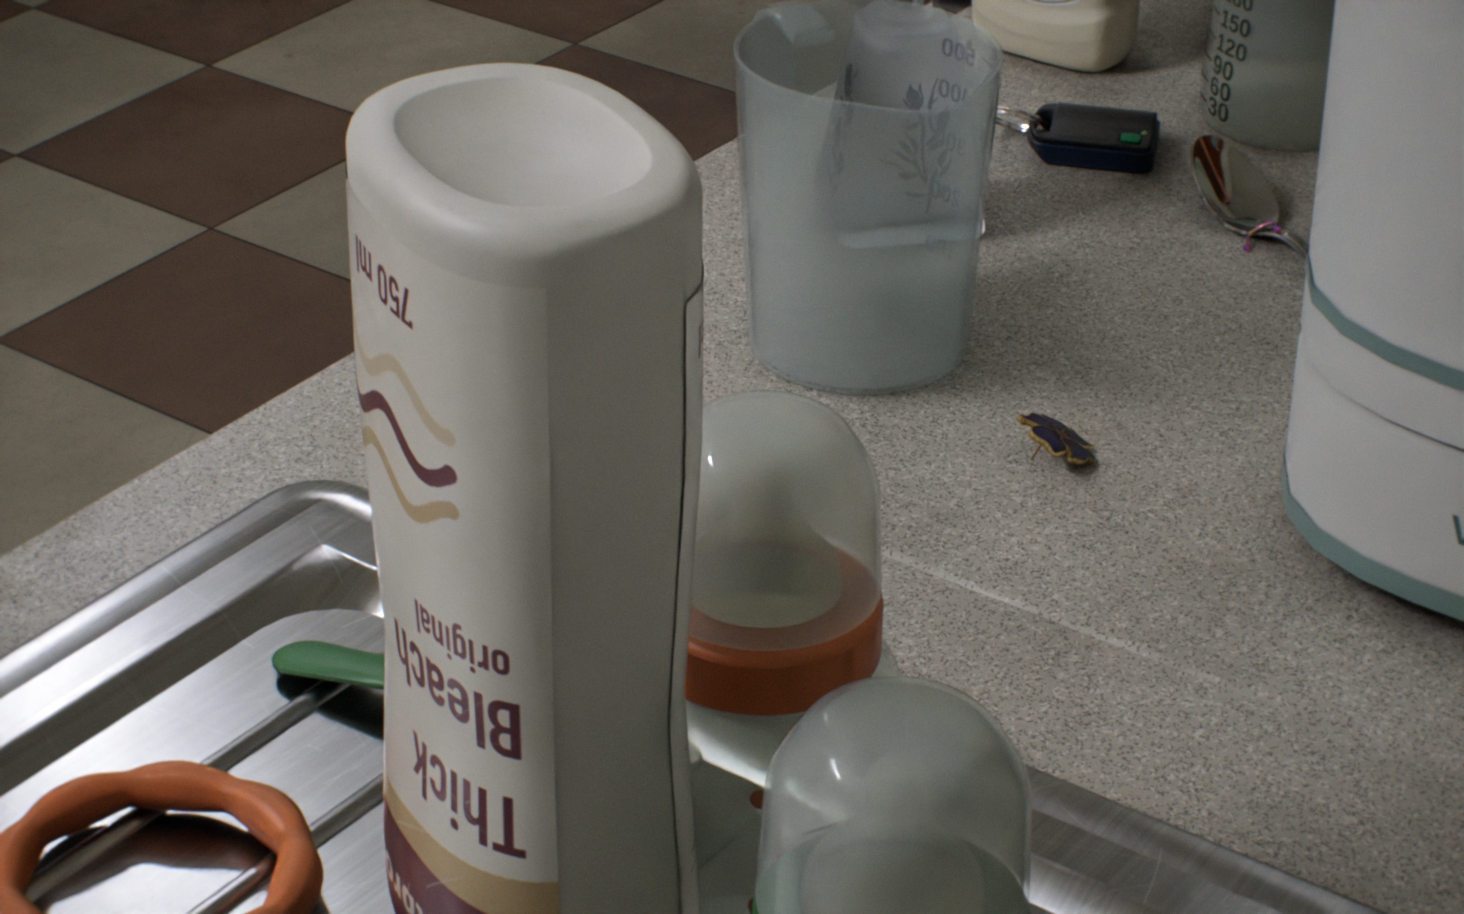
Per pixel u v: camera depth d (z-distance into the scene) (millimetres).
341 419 1040
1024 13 1301
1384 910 822
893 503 999
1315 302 933
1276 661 925
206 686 910
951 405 1055
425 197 585
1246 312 1119
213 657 922
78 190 3250
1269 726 895
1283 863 839
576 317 581
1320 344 935
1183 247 1163
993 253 1155
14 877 807
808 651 714
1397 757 883
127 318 3003
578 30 3642
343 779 872
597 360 588
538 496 599
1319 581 964
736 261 1146
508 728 633
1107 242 1166
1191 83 1298
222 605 936
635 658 630
